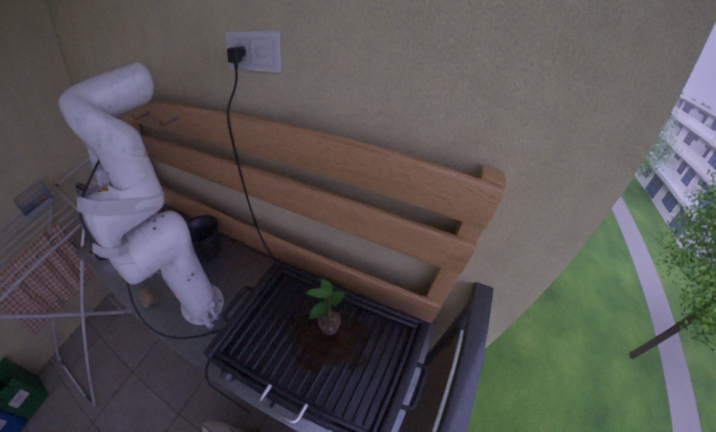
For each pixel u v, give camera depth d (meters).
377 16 0.372
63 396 0.983
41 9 0.614
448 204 0.461
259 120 0.521
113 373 1.170
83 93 0.299
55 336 1.102
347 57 0.438
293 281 0.678
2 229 0.781
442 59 0.378
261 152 0.570
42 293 0.789
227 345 0.543
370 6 0.364
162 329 0.622
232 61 0.489
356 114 0.505
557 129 0.360
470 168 0.476
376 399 0.488
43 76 0.769
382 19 0.372
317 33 0.427
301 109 0.546
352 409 0.476
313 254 0.738
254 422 1.146
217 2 0.442
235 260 0.810
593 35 0.250
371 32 0.393
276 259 0.809
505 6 0.286
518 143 0.406
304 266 0.780
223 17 0.463
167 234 0.472
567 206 0.425
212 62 0.550
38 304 0.762
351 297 0.656
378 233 0.576
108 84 0.329
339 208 0.578
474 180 0.416
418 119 0.462
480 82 0.375
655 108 0.254
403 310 0.716
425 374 0.535
